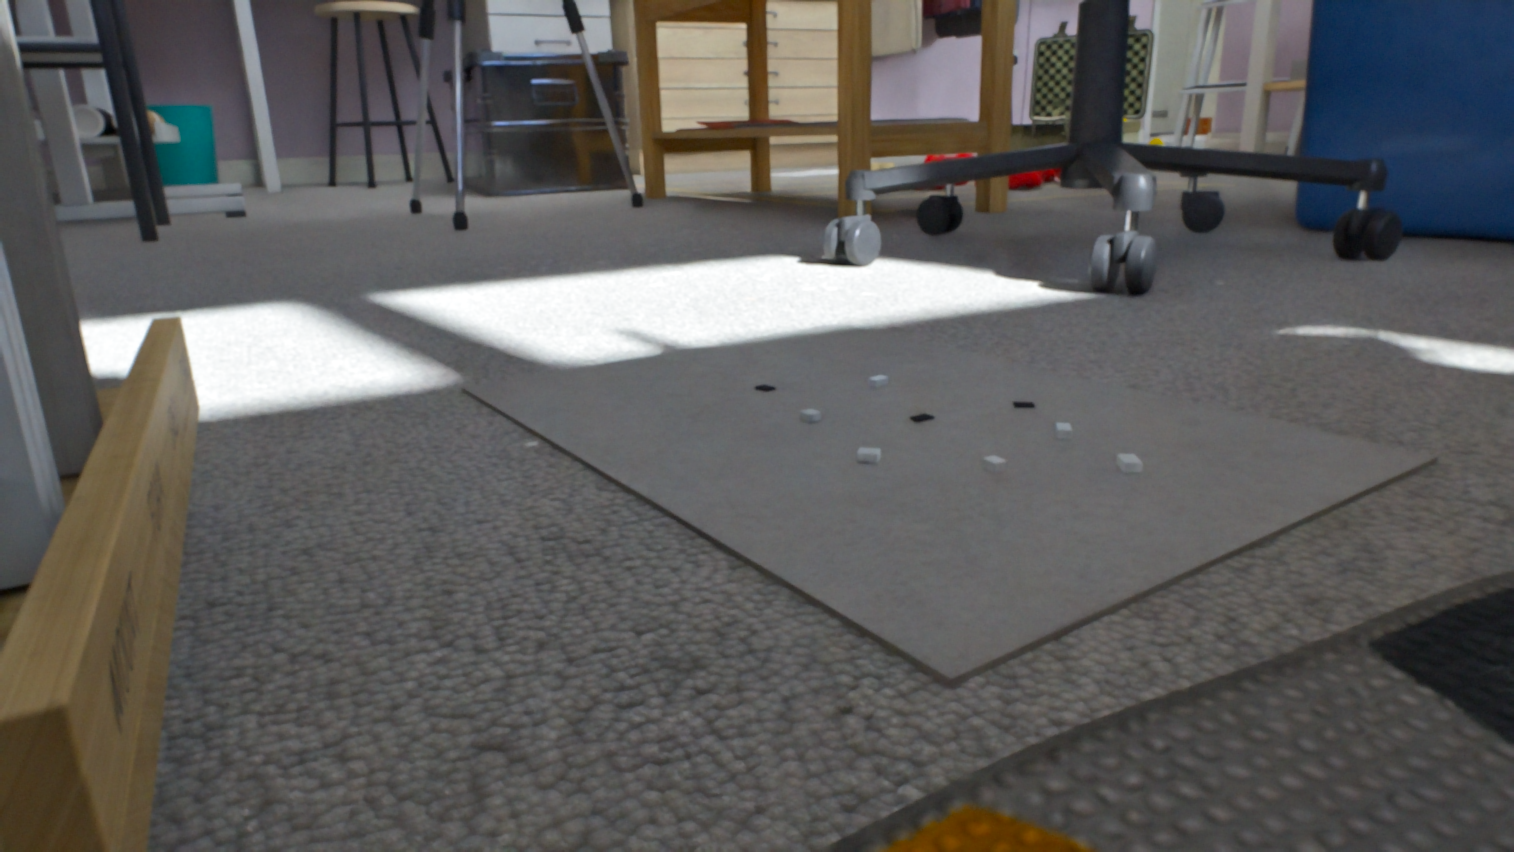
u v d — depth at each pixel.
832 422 0.507
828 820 0.221
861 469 0.436
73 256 1.429
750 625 0.309
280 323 0.849
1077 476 0.420
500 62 2.431
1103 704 0.261
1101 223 1.450
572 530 0.387
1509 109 1.064
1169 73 8.066
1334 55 1.191
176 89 3.361
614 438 0.491
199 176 3.095
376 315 0.873
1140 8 5.248
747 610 0.318
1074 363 0.626
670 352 0.678
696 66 3.470
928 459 0.447
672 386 0.588
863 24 1.459
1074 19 5.063
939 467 0.436
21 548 0.239
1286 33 2.751
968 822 0.202
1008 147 1.642
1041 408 0.520
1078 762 0.219
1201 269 0.990
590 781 0.237
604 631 0.308
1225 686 0.247
